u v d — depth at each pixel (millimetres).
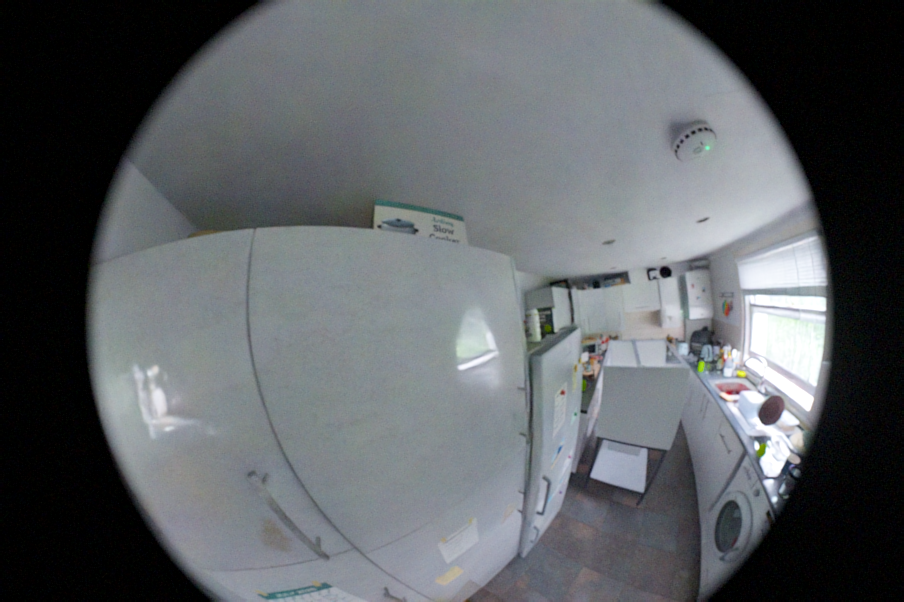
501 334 421
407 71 95
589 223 661
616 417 832
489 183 424
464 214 591
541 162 328
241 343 113
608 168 292
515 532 461
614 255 1192
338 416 186
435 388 291
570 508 797
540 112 179
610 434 849
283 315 155
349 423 194
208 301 79
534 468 479
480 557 308
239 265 111
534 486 473
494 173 381
